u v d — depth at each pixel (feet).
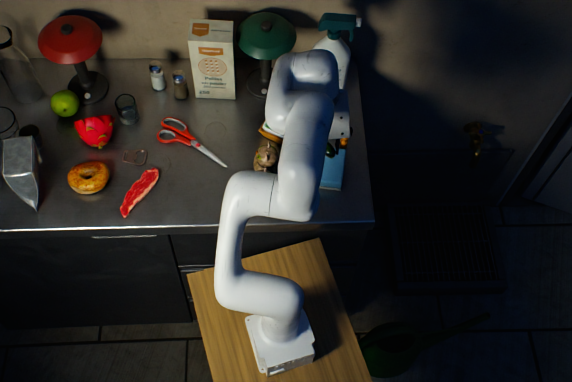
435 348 7.735
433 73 6.247
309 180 3.668
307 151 3.695
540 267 8.268
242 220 3.990
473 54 6.040
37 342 7.635
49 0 5.286
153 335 7.704
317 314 4.999
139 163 5.359
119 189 5.252
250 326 4.921
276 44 5.145
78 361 7.540
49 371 7.481
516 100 6.677
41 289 6.286
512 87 6.490
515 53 6.058
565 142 7.547
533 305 8.026
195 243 5.557
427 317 7.910
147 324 7.764
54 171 5.312
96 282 6.201
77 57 5.064
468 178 7.900
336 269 6.177
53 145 5.428
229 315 4.974
